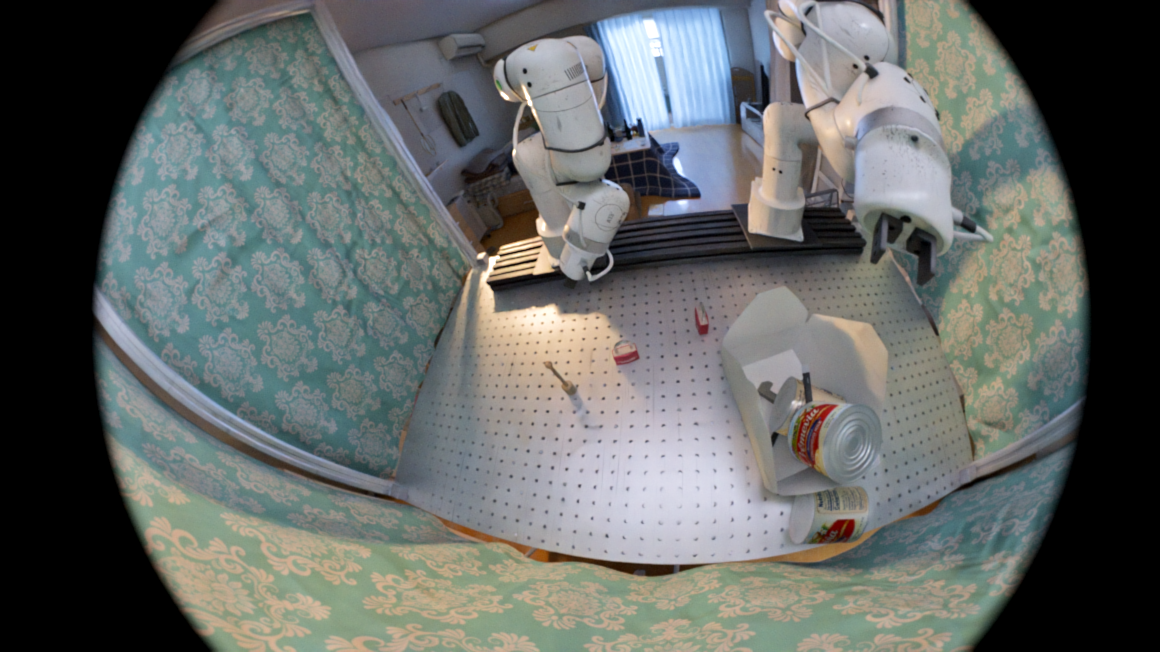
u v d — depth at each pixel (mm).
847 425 184
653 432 413
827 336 316
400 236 586
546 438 456
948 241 62
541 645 95
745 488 320
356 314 460
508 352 593
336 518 196
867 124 86
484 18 1823
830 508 206
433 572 178
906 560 86
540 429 469
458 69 2223
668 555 297
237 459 119
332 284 403
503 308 682
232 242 179
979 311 160
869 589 78
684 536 308
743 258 553
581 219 388
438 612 105
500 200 2745
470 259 823
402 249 593
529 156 453
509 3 1622
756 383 403
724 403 404
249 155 164
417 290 633
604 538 336
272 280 271
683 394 434
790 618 84
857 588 89
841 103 115
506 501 404
